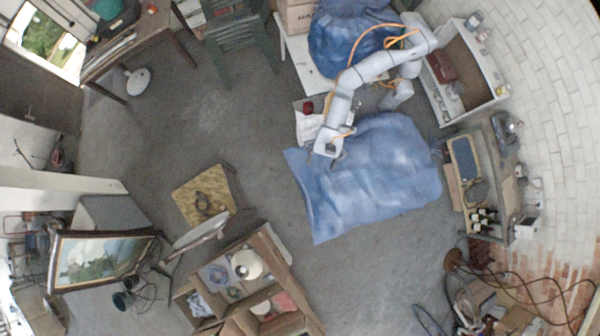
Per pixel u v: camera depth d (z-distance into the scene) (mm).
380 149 965
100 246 1209
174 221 1926
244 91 2013
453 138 1731
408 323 1777
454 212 1866
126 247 1529
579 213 451
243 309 1190
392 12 812
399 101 1005
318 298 1838
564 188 635
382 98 1224
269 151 1958
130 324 1826
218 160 1963
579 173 456
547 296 665
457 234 1844
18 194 565
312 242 1884
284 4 1032
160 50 2101
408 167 937
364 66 604
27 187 654
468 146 1709
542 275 812
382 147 964
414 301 1800
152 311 1845
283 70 2023
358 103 1224
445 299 1782
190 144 1983
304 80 1274
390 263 1847
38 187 774
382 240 1869
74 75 2168
